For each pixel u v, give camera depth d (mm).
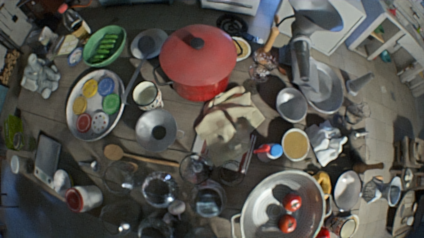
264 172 594
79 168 576
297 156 571
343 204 544
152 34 702
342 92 638
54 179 516
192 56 484
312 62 605
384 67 1715
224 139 594
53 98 640
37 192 1230
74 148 593
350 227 451
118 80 655
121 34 715
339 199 566
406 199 1027
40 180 548
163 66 493
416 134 1488
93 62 656
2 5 788
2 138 1331
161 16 1715
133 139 609
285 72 676
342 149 616
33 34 608
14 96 1484
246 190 579
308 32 496
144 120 578
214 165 597
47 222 1160
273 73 680
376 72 1672
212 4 1624
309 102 618
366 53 1676
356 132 634
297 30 521
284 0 1276
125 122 622
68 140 599
